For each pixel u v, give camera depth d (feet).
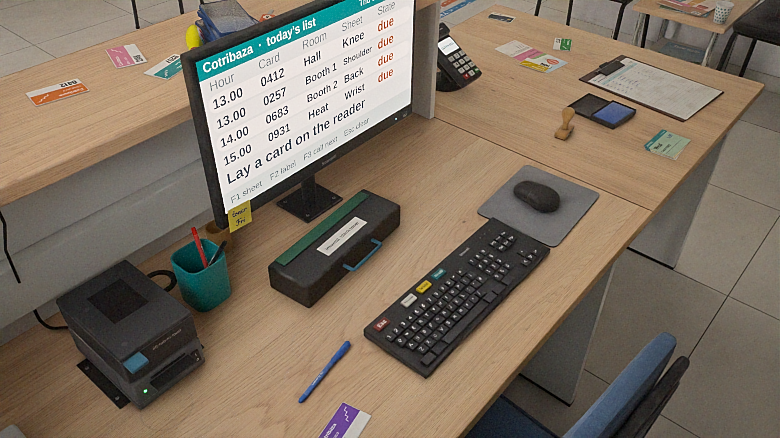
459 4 13.829
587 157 5.234
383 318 3.807
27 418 3.388
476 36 6.954
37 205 3.553
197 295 3.838
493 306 3.938
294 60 3.701
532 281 4.163
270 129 3.786
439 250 4.379
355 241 4.154
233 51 3.342
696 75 6.302
